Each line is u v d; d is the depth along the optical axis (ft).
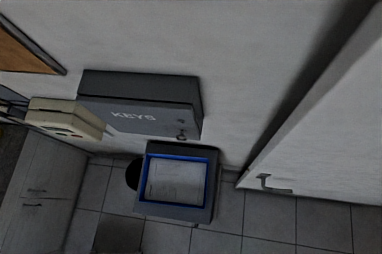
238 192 6.515
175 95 1.838
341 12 1.111
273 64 1.579
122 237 6.503
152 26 1.391
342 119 1.149
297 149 1.787
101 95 1.922
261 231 6.137
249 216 6.286
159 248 6.300
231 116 2.611
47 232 5.636
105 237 6.557
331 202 6.157
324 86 0.968
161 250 6.279
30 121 2.819
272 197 6.368
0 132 4.533
